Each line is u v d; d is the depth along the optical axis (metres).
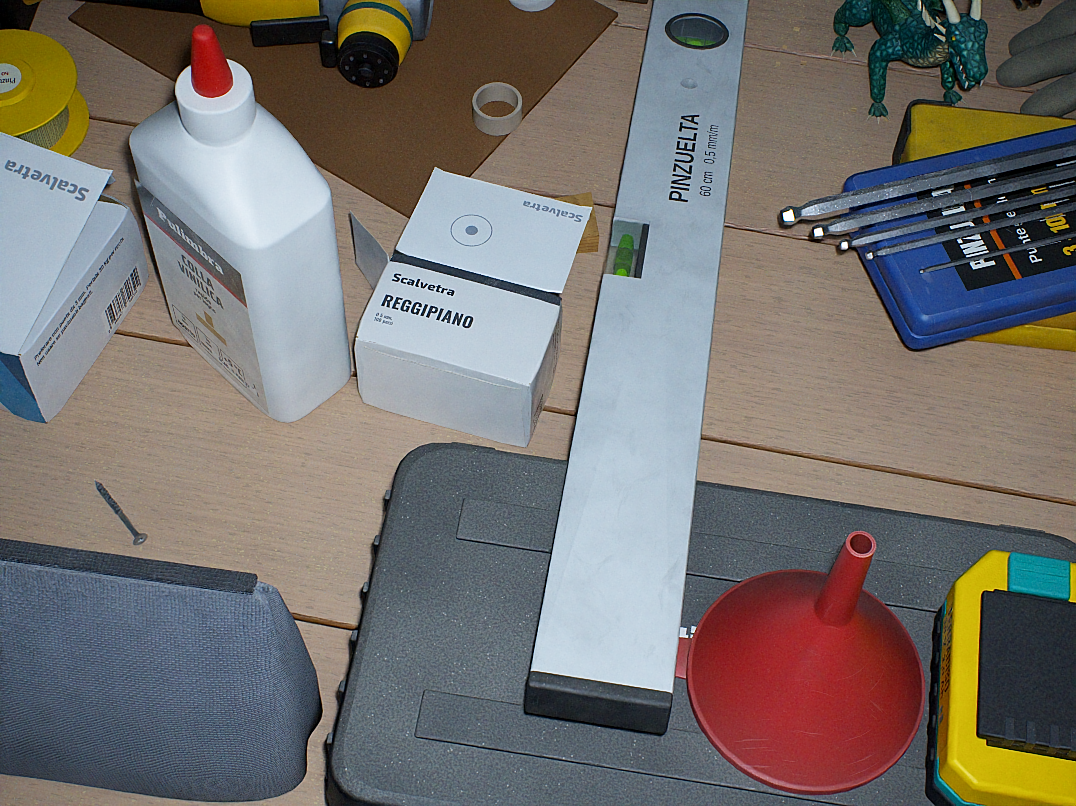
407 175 1.052
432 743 0.761
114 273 0.957
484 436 0.952
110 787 0.822
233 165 0.808
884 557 0.821
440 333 0.909
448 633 0.791
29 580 0.701
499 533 0.819
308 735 0.830
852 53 1.129
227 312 0.885
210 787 0.802
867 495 0.943
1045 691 0.722
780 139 1.085
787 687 0.730
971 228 0.943
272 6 1.073
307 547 0.914
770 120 1.094
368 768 0.754
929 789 0.745
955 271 0.934
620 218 0.947
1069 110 1.080
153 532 0.915
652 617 0.751
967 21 1.002
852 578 0.677
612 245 0.962
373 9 1.050
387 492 0.845
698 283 0.911
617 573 0.767
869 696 0.735
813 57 1.129
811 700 0.729
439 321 0.913
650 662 0.734
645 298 0.900
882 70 1.083
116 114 1.078
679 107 1.024
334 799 0.767
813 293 1.019
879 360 0.994
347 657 0.879
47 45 1.054
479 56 1.104
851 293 1.020
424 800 0.747
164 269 0.921
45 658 0.728
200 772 0.785
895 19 1.060
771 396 0.977
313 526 0.921
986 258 0.937
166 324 0.990
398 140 1.067
